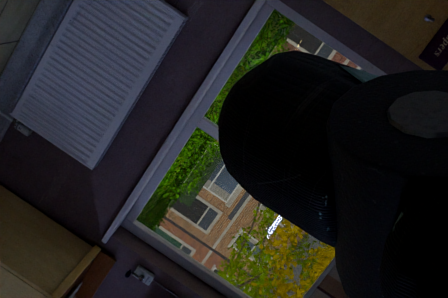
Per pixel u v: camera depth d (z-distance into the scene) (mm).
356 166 63
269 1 2834
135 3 2693
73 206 3073
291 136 75
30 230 2901
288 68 84
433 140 63
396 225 60
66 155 3012
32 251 2778
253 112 81
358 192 64
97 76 2796
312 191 73
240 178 86
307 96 77
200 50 2793
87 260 2926
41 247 2840
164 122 2899
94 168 3007
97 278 3103
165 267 3126
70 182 3044
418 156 61
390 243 60
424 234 56
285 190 77
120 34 2736
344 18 2668
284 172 76
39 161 3041
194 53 2800
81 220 3085
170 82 2849
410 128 65
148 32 2717
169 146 2947
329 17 2676
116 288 3149
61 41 2785
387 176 60
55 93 2845
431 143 62
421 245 57
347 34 2682
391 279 60
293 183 75
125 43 2748
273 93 80
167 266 3146
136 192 2967
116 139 2954
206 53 2792
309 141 73
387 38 2643
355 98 73
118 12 2717
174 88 2853
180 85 2845
